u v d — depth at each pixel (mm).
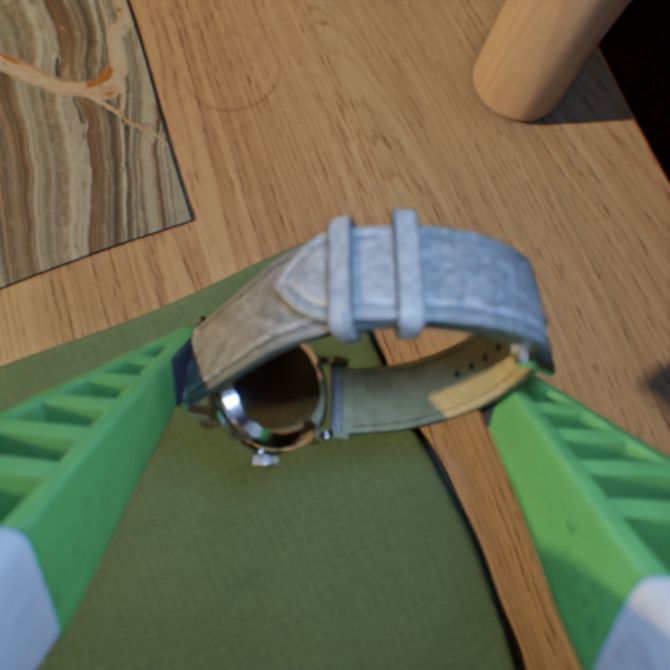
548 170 252
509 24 210
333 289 66
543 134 257
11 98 258
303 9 272
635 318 236
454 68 265
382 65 264
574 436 80
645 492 71
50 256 240
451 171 252
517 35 208
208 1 274
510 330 66
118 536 215
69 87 260
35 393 227
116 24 268
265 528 216
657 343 234
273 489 219
